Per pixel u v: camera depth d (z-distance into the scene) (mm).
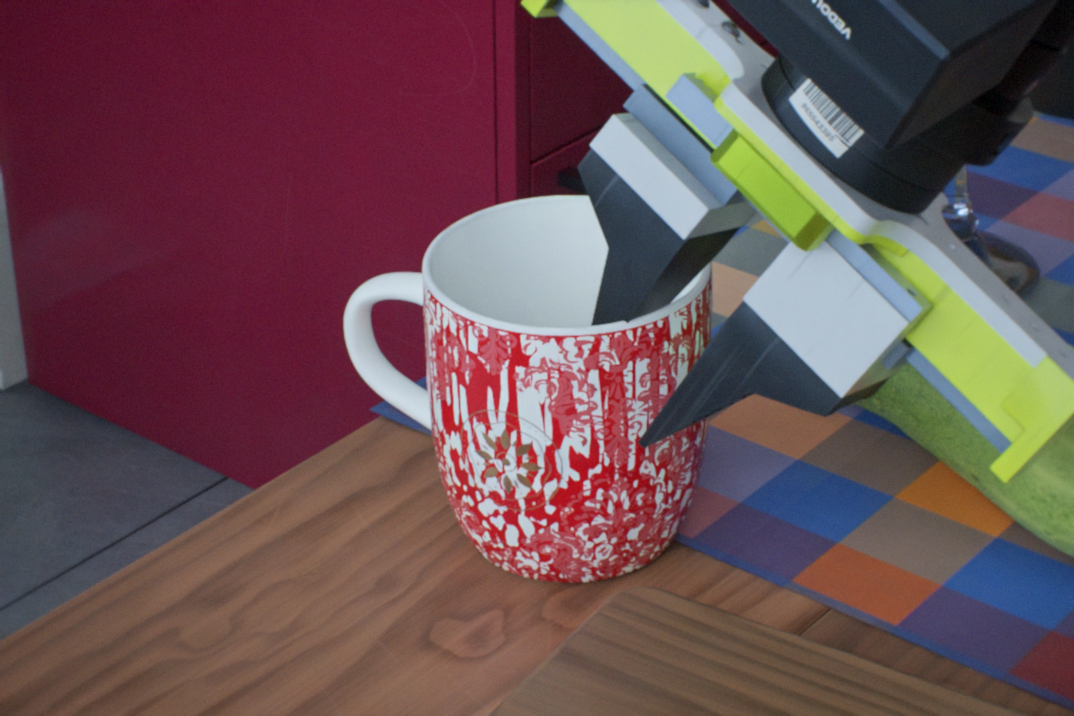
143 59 2008
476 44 1746
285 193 1956
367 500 730
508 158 1771
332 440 2046
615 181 625
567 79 1789
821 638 665
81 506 2132
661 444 663
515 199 1784
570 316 725
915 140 579
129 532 2096
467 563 699
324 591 687
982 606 677
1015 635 665
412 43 1789
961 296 591
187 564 699
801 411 776
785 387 610
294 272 1989
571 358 638
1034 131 979
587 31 637
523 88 1747
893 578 690
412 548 706
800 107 586
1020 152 960
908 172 585
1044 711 635
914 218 599
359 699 641
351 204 1908
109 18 2016
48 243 2208
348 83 1853
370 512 724
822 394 604
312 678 649
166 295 2120
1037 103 994
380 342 1952
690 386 630
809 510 723
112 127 2074
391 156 1854
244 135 1961
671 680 607
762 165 588
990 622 670
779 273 603
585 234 710
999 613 674
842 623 671
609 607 636
